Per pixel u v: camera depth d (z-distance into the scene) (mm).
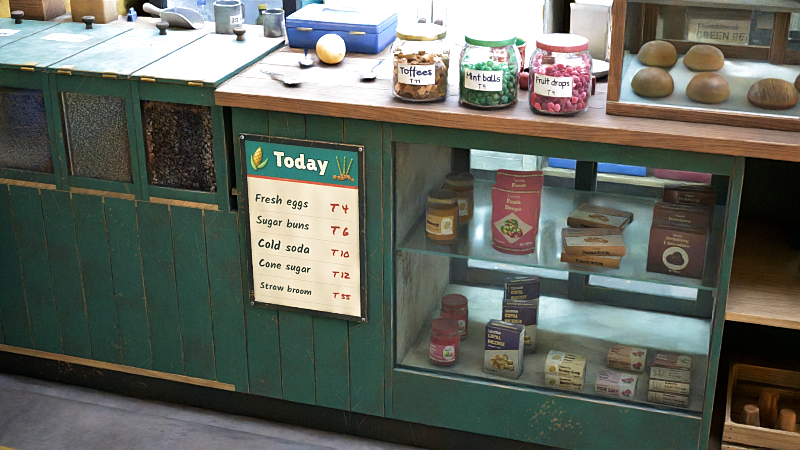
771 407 2540
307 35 2765
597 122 2247
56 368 3002
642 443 2502
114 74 2533
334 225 2510
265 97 2423
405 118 2344
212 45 2761
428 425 2708
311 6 2860
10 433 2797
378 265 2527
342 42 2649
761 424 2556
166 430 2811
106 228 2718
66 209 2730
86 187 2686
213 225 2619
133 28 2989
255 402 2841
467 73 2298
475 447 2692
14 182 2746
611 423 2506
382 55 2728
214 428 2819
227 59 2639
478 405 2594
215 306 2710
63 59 2650
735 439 2456
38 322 2903
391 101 2378
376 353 2622
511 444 2657
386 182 2438
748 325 2897
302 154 2464
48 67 2580
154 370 2850
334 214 2499
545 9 3968
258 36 2905
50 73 2588
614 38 2227
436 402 2626
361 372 2656
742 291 2408
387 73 2573
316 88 2467
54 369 3006
